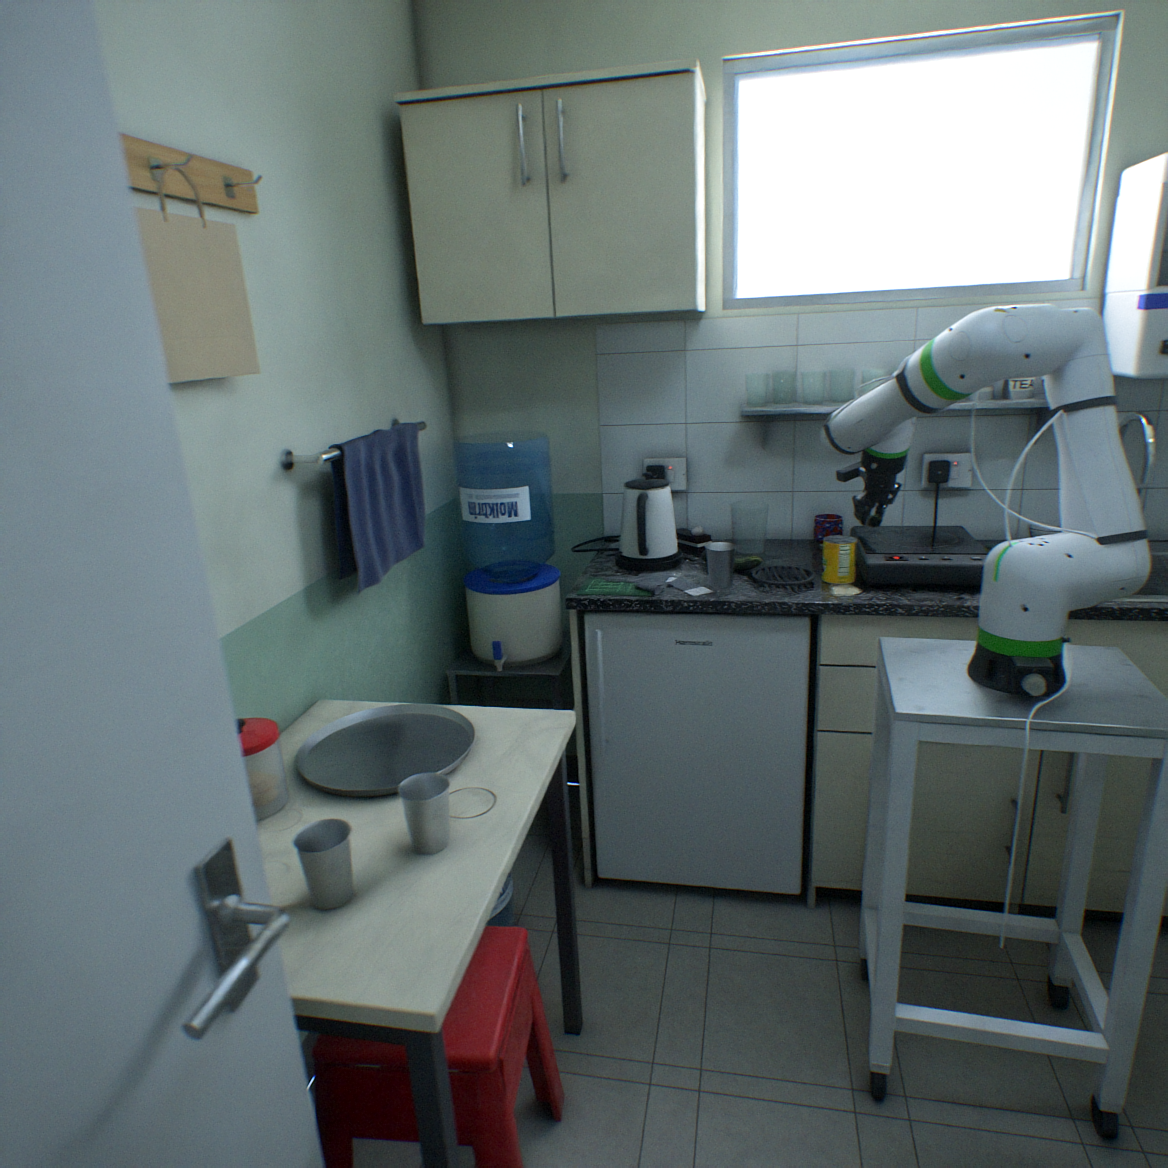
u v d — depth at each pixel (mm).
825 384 2216
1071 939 1703
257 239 1486
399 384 2086
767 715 1980
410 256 2142
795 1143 1529
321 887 1066
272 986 767
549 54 2107
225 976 609
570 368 2343
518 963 1397
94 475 552
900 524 2290
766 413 2115
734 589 1952
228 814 699
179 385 1290
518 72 2134
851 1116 1574
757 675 1953
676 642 1967
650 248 1921
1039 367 1403
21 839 501
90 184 546
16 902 498
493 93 1890
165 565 620
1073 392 1425
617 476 2407
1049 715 1317
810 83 2054
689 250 1906
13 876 496
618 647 2002
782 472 2310
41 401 511
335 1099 1261
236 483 1435
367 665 1933
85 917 550
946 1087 1623
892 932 1485
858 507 2001
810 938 2028
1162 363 1836
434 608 2335
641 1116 1596
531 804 1295
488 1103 1232
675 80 1805
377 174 1950
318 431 1702
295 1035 807
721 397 2280
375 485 1764
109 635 567
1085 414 1419
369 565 1737
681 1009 1839
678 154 1849
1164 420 2083
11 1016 495
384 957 991
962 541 2014
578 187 1911
